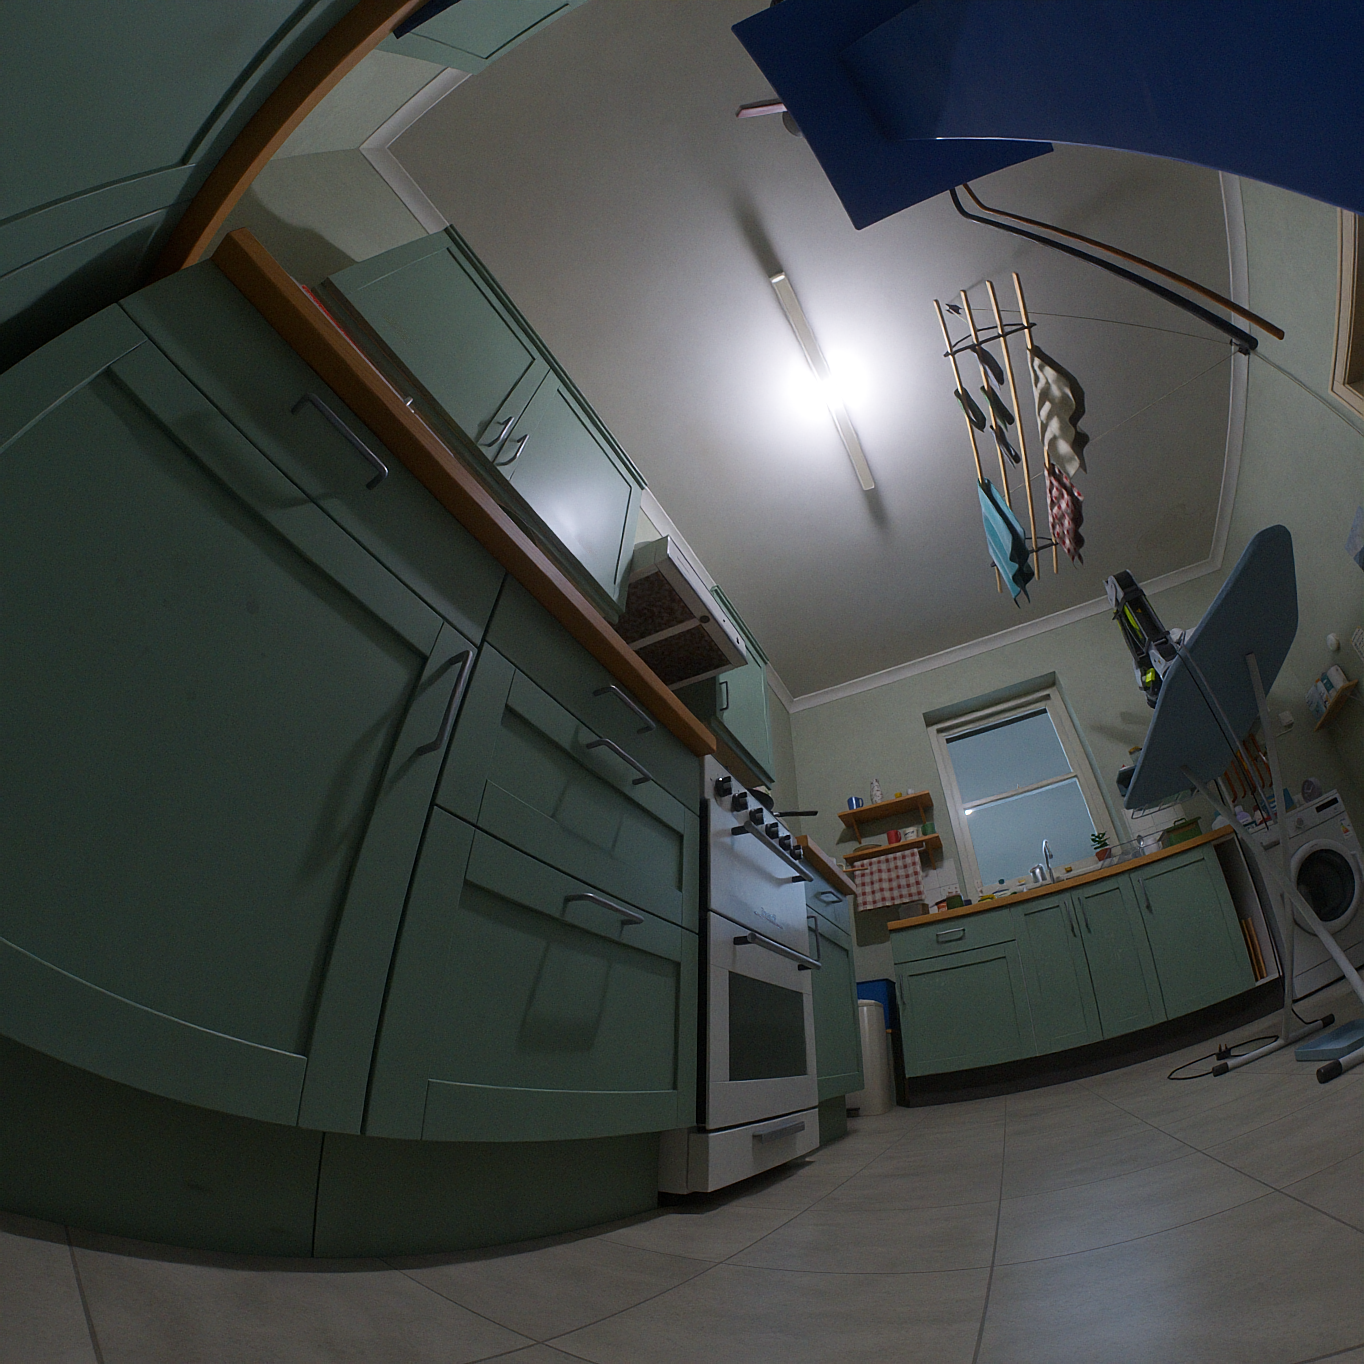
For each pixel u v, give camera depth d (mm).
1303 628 2090
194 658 363
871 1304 284
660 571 1926
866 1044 2062
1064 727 3238
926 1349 189
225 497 416
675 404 2513
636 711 930
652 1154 706
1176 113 83
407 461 647
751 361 2328
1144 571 3112
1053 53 112
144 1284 109
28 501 235
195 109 213
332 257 1272
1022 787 3208
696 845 1045
